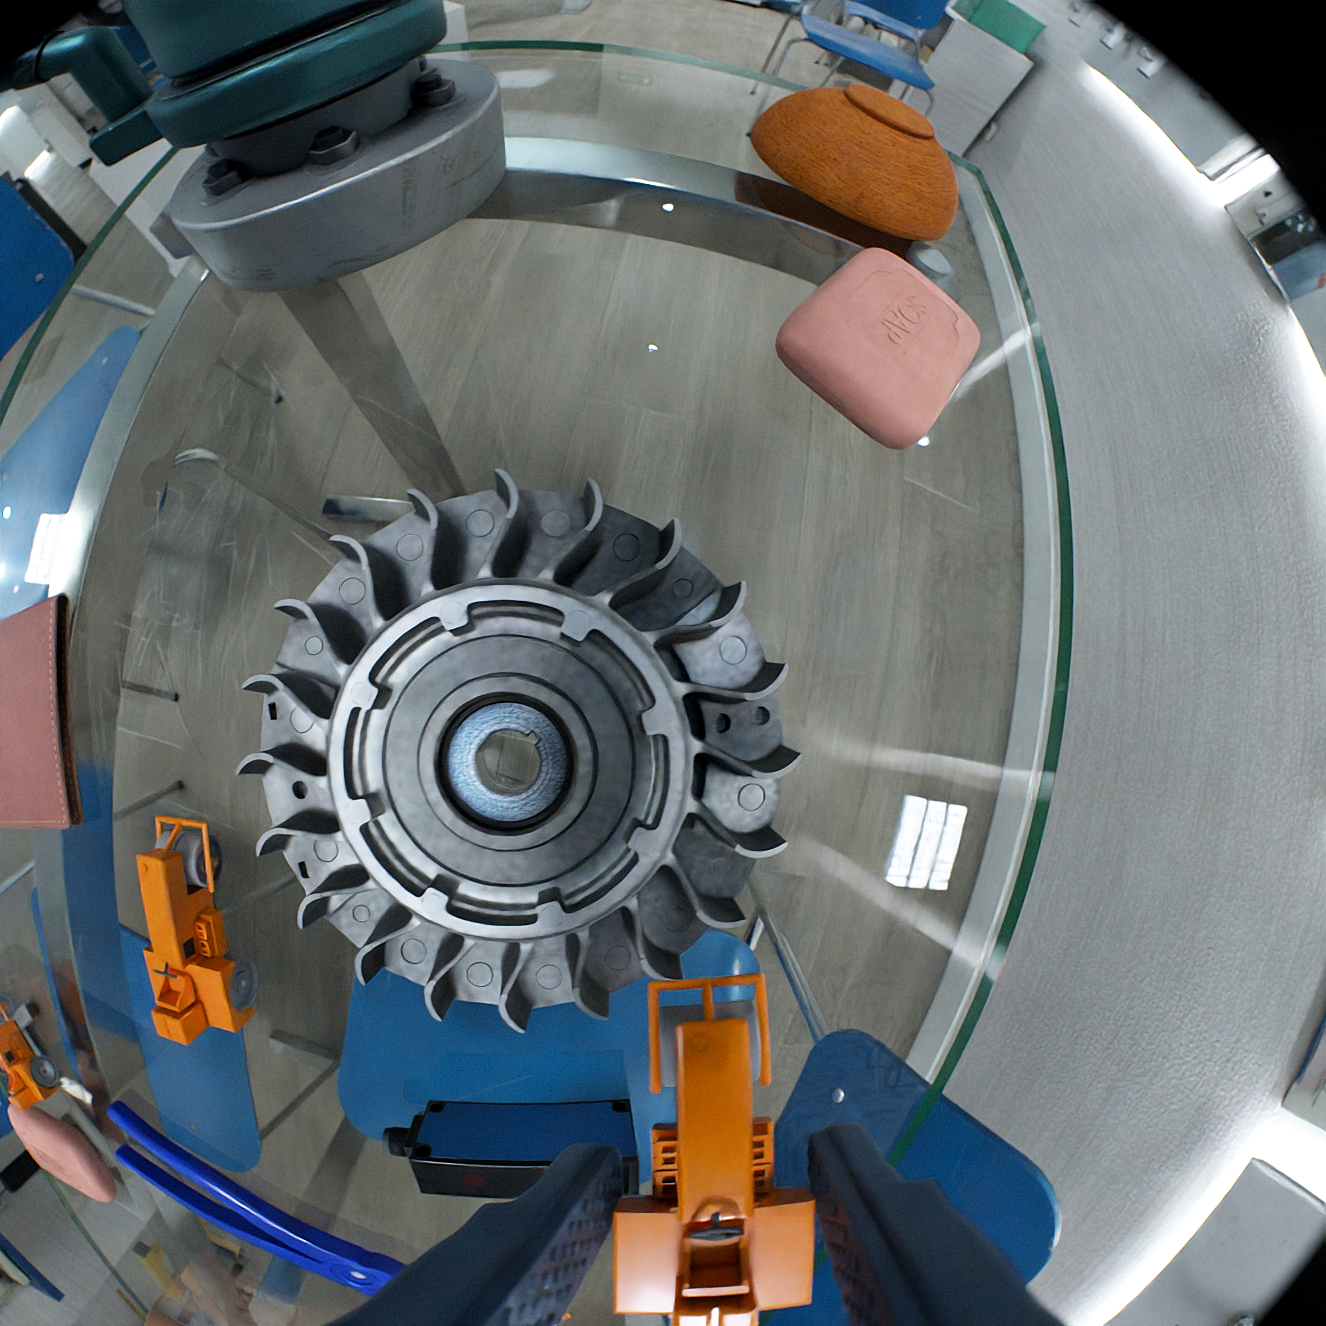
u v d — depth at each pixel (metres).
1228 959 0.306
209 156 0.079
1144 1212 0.221
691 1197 0.063
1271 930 0.243
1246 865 0.319
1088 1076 0.487
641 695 0.124
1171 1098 0.303
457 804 0.129
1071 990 0.607
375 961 0.130
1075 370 0.658
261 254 0.108
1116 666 0.652
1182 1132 0.249
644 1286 0.057
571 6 0.649
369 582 0.114
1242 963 0.278
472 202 0.130
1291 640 0.259
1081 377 0.646
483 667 0.125
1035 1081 0.598
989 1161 0.161
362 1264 0.150
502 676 0.123
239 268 0.114
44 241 0.161
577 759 0.125
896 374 0.122
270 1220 0.147
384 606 0.122
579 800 0.126
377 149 0.088
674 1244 0.062
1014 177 0.567
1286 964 0.196
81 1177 0.127
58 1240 0.478
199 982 0.125
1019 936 0.786
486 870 0.128
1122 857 0.581
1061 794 0.765
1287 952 0.201
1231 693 0.386
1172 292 0.295
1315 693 0.216
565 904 0.124
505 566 0.129
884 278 0.120
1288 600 0.257
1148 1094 0.350
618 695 0.126
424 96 0.080
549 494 0.131
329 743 0.115
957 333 0.122
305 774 0.117
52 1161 0.123
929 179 0.108
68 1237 0.523
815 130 0.107
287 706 0.130
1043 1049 0.615
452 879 0.127
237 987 0.136
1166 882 0.472
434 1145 0.132
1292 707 0.262
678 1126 0.071
